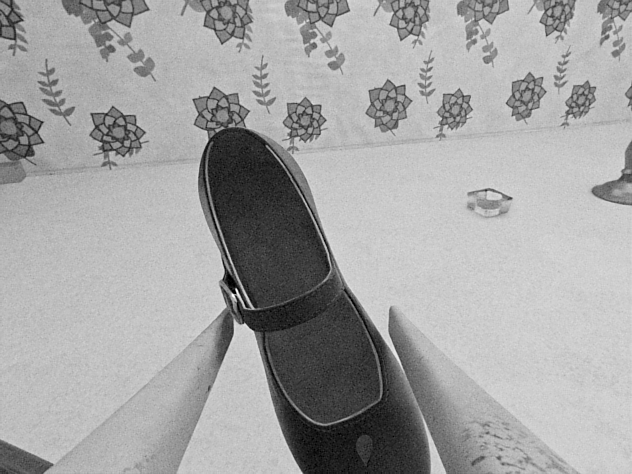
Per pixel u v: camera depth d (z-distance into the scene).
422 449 0.161
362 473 0.156
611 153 1.039
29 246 0.627
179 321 0.471
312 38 0.941
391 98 1.062
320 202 0.774
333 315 0.192
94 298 0.510
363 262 0.583
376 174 0.912
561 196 0.795
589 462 0.322
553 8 1.080
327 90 1.004
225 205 0.195
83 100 0.867
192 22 0.860
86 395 0.380
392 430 0.157
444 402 0.107
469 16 1.024
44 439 0.341
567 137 1.180
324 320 0.192
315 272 0.192
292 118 1.011
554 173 0.911
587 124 1.288
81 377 0.399
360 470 0.156
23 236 0.656
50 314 0.484
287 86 0.973
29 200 0.785
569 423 0.352
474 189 0.829
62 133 0.884
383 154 1.046
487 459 0.085
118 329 0.459
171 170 0.939
